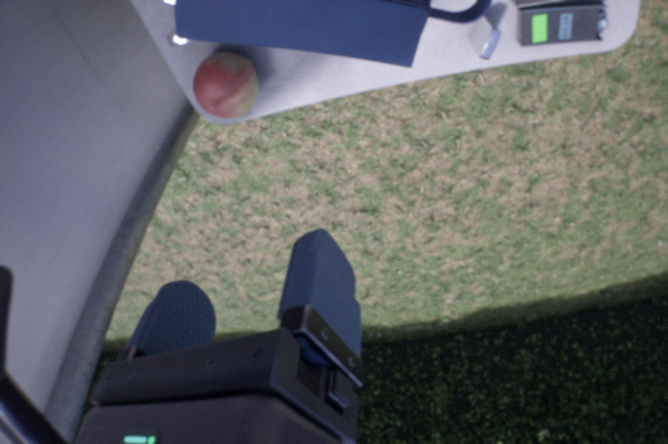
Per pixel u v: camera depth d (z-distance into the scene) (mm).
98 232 506
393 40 291
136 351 157
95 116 522
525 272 2085
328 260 156
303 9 274
